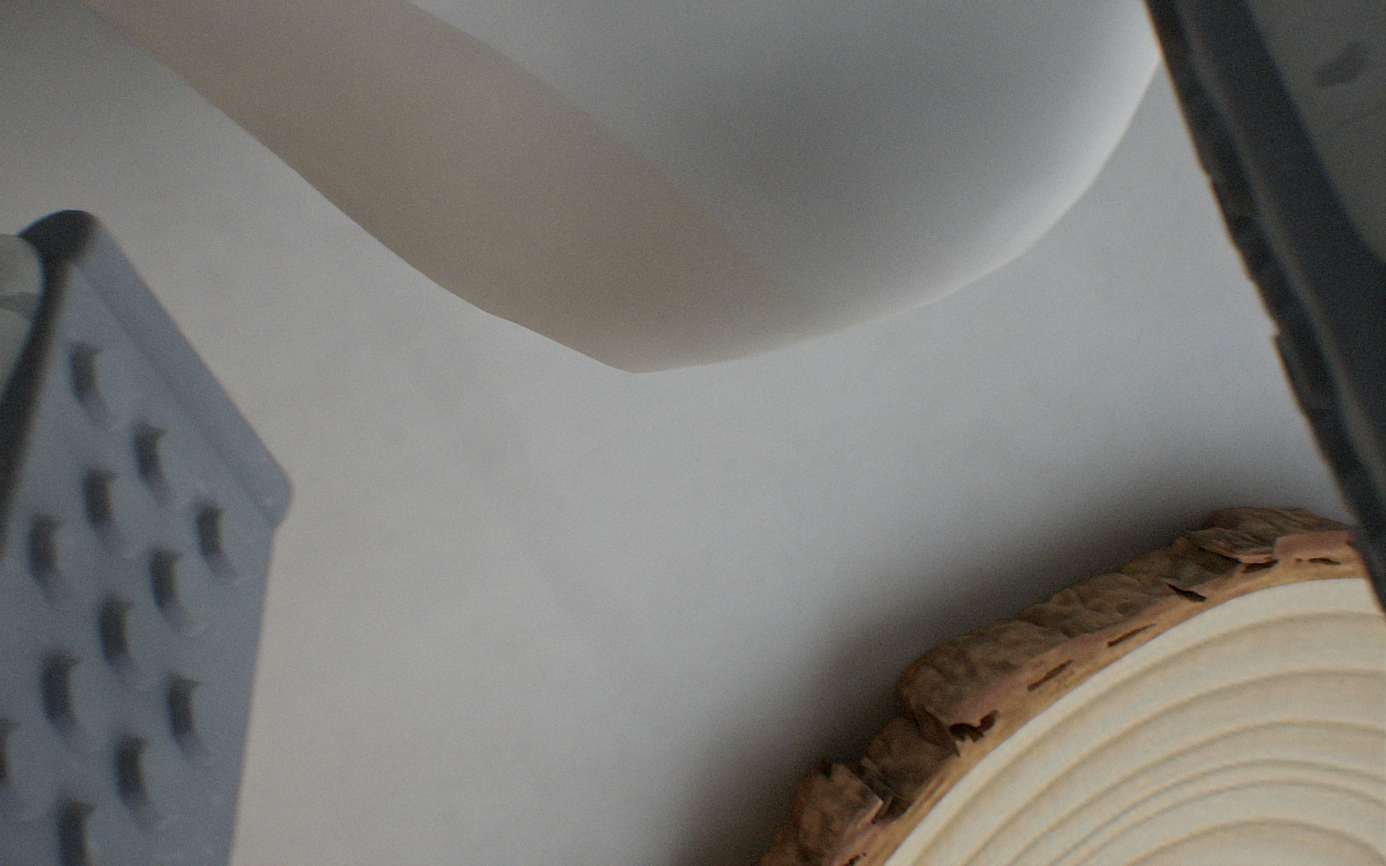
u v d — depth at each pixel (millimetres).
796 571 204
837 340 198
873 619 209
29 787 71
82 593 77
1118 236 207
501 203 121
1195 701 215
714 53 110
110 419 83
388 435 183
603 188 117
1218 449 220
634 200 117
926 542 209
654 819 206
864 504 204
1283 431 222
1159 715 213
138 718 80
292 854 192
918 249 115
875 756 211
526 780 199
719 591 201
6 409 80
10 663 73
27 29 161
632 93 111
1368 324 58
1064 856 214
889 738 211
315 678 187
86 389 82
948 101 111
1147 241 208
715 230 116
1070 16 110
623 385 190
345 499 183
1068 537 215
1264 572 213
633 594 197
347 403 181
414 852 197
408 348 181
